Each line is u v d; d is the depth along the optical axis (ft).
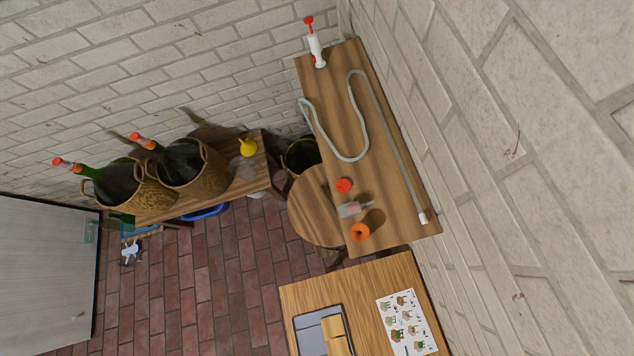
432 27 1.195
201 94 3.988
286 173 6.403
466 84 1.069
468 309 1.836
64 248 5.631
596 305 0.763
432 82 1.351
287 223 5.970
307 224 3.479
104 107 3.751
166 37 3.036
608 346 0.766
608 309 0.728
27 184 4.966
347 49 2.530
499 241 1.179
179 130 4.641
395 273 3.023
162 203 4.564
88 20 2.670
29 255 5.004
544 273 0.951
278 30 3.326
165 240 6.295
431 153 1.669
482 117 1.030
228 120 4.756
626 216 0.602
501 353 1.505
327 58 2.531
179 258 6.085
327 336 2.872
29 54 2.821
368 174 2.069
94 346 5.707
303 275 5.532
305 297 3.087
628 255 0.625
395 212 1.937
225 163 4.639
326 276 3.129
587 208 0.694
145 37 2.973
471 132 1.146
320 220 3.470
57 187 5.306
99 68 3.184
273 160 6.107
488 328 1.604
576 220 0.749
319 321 2.969
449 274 2.018
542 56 0.698
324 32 3.533
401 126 2.129
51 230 5.490
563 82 0.662
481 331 1.728
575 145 0.673
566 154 0.706
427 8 1.182
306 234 3.436
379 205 1.973
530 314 1.111
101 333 5.781
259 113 4.803
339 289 3.058
